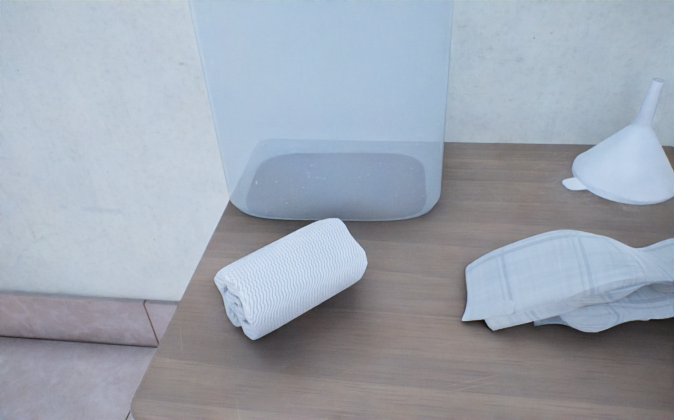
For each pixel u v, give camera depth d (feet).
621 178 1.461
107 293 2.707
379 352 1.127
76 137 2.165
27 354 2.872
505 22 1.682
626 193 1.454
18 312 2.846
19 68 2.014
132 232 2.433
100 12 1.842
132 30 1.864
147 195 2.293
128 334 2.828
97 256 2.558
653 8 1.602
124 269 2.586
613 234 1.364
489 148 1.726
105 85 2.006
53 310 2.795
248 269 1.091
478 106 1.856
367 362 1.109
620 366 1.060
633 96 1.764
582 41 1.684
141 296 2.685
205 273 1.355
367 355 1.123
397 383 1.064
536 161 1.649
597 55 1.703
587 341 1.112
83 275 2.652
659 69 1.702
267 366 1.118
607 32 1.658
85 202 2.365
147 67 1.939
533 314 1.090
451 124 1.909
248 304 1.053
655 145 1.453
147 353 2.821
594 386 1.029
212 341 1.181
